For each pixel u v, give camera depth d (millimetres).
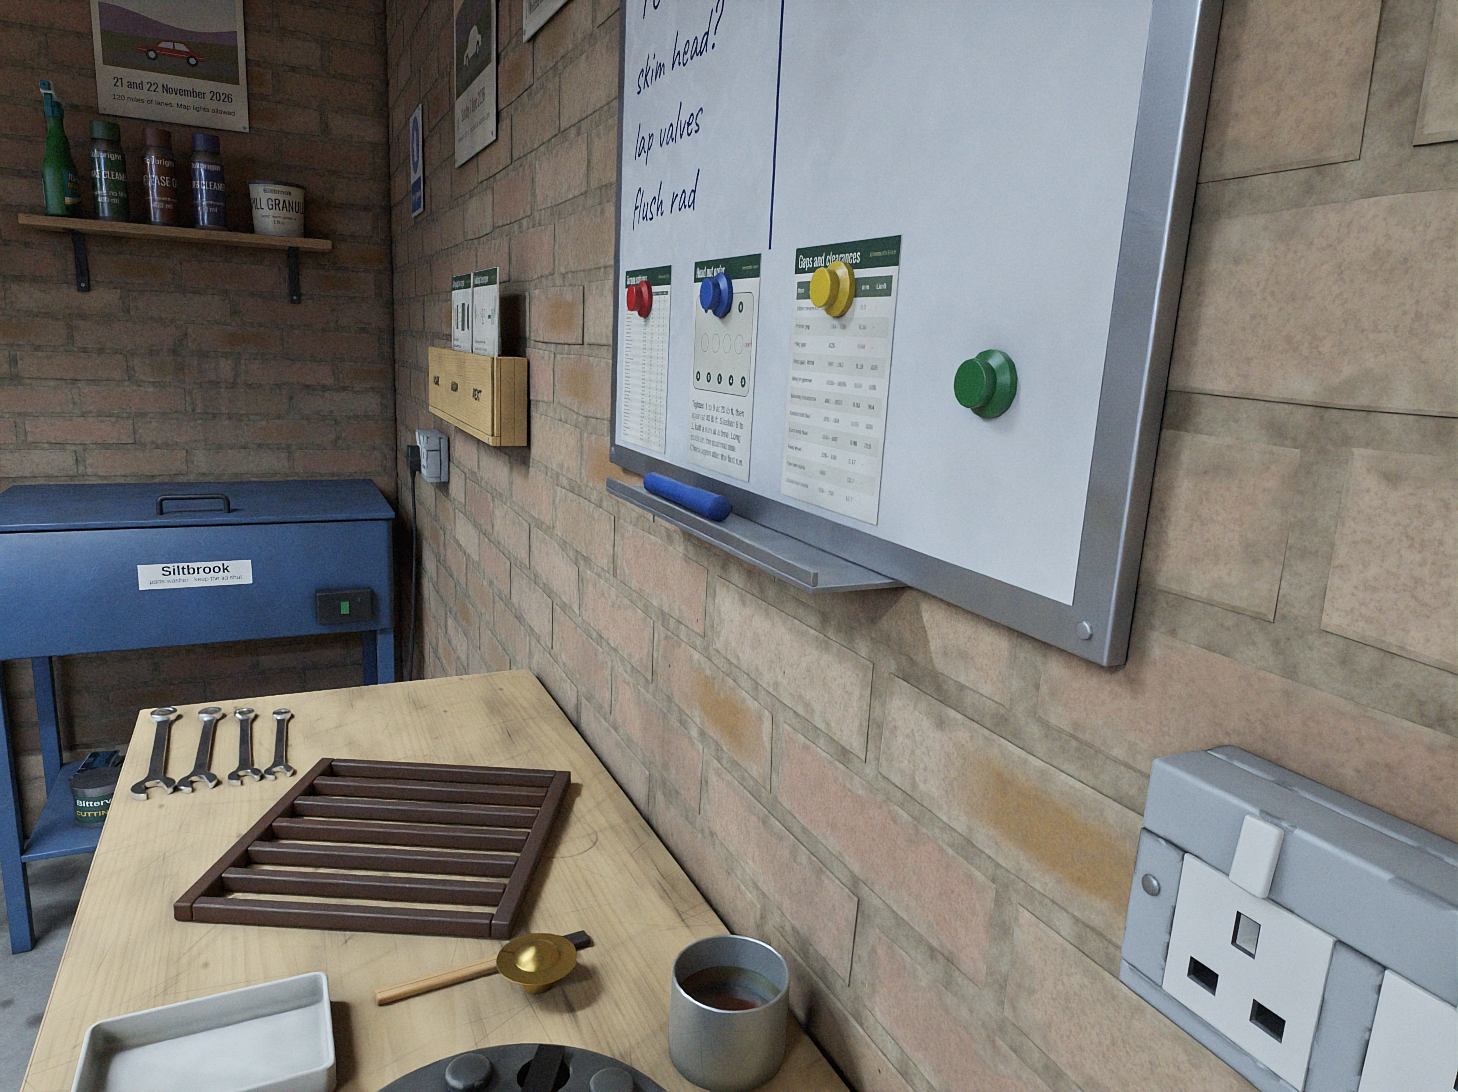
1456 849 263
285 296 2312
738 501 645
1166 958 312
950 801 474
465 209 1509
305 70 2229
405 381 2269
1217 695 336
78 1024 577
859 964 562
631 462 834
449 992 621
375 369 2436
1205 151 330
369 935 675
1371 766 290
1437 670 273
